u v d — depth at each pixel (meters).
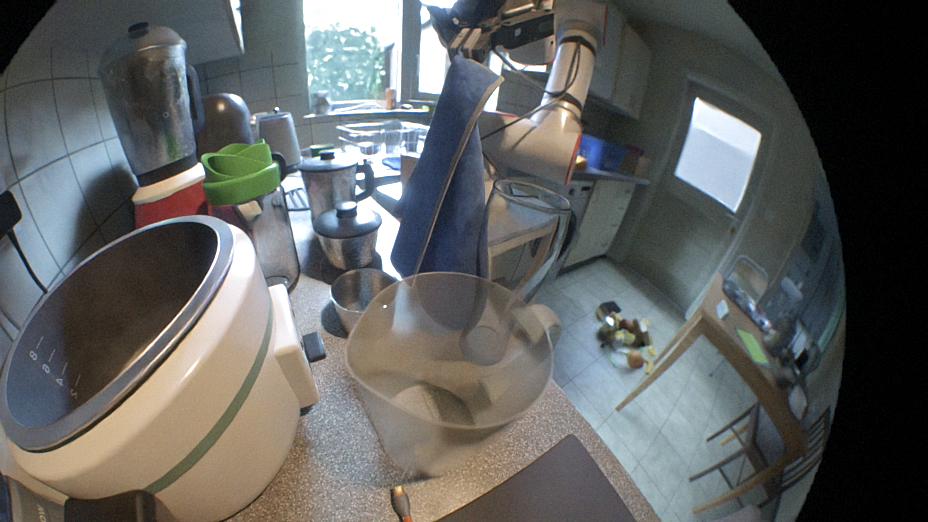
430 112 1.263
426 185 0.216
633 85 1.198
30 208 0.140
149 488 0.084
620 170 1.536
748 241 0.926
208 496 0.121
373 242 0.368
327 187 0.450
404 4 0.871
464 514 0.181
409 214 0.248
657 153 1.469
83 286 0.154
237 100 0.385
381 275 0.338
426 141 0.199
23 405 0.066
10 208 0.092
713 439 0.845
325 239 0.345
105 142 0.308
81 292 0.153
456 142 0.177
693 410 1.020
